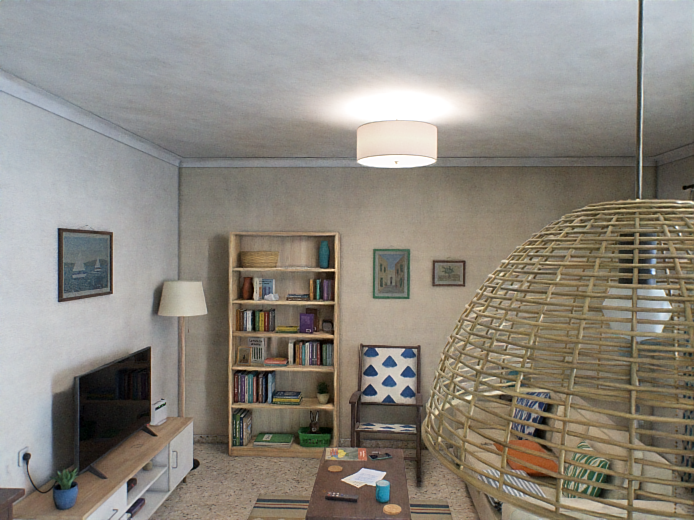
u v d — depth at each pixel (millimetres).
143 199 4299
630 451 407
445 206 4916
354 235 4968
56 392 3150
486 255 4902
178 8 1909
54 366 3129
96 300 3591
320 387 4818
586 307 470
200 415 5078
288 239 4982
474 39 2166
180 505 3826
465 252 4913
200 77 2668
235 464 4569
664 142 4137
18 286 2809
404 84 2754
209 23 2033
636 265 471
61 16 1981
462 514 3727
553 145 4285
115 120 3568
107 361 3745
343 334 4989
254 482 4216
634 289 458
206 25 2051
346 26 2050
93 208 3543
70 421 3298
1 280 2681
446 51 2298
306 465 4559
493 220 4894
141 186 4260
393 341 4963
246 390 4805
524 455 3382
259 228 5018
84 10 1930
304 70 2553
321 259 4783
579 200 4847
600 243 712
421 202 4928
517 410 4036
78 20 2015
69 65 2508
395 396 4657
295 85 2785
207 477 4303
